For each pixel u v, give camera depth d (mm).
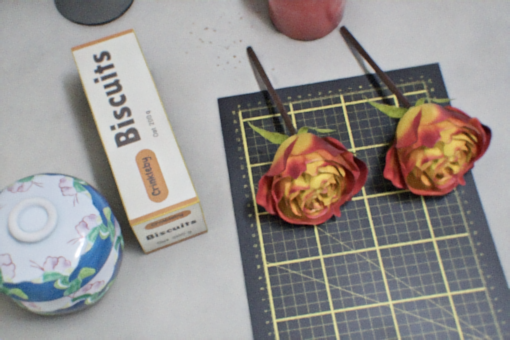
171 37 795
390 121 737
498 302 658
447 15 789
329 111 745
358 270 675
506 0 792
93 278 609
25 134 754
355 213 698
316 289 670
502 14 785
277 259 683
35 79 781
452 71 760
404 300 662
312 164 634
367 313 659
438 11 791
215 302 673
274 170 645
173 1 814
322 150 639
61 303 620
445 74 759
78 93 771
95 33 801
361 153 724
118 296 679
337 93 753
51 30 805
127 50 706
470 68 761
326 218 679
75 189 616
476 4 792
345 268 677
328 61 773
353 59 773
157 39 795
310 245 687
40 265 588
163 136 666
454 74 759
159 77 775
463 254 677
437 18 788
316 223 680
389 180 711
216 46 788
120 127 672
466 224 689
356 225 693
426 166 649
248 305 670
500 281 666
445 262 675
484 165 716
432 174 659
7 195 616
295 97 754
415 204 699
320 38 785
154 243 678
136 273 688
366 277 672
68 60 789
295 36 778
